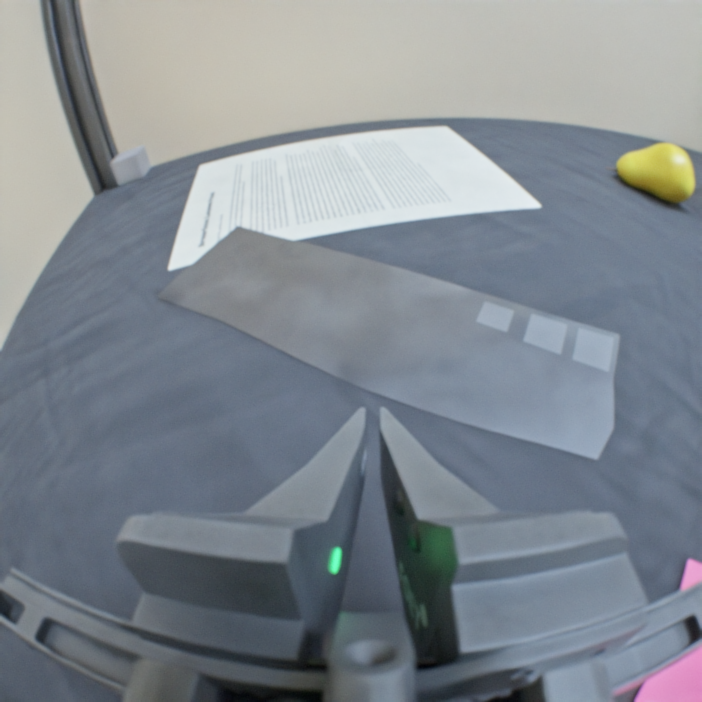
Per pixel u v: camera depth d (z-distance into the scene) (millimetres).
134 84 344
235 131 429
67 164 338
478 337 202
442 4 326
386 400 182
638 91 402
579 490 142
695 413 154
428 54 382
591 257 242
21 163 250
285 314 223
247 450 170
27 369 215
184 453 170
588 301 214
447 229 269
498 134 408
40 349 227
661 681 71
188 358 208
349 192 314
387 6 328
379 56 380
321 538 65
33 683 79
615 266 235
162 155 429
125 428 180
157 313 236
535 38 358
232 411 184
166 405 188
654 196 313
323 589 68
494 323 207
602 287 222
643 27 305
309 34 348
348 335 209
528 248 251
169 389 195
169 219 321
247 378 196
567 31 342
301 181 337
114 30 277
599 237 259
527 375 183
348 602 125
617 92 410
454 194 303
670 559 111
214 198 335
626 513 131
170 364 206
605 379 175
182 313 233
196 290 245
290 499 75
